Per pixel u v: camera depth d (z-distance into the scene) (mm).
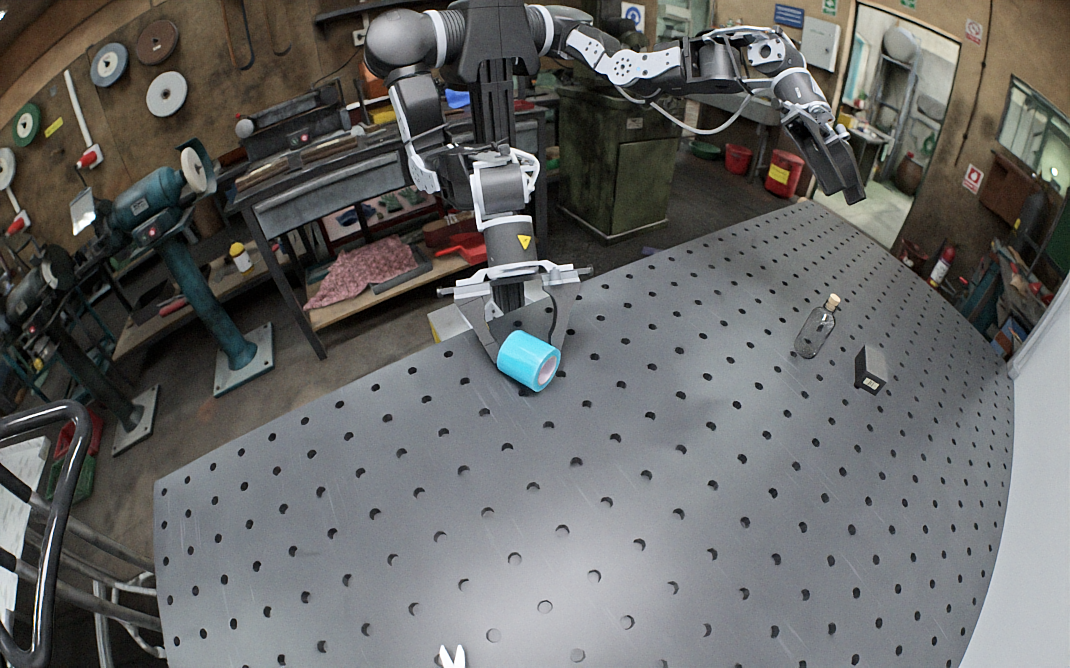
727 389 413
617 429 388
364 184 1198
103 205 761
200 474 354
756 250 617
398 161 1208
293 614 260
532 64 501
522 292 894
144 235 887
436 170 478
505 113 579
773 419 380
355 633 255
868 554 254
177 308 1587
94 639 562
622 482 348
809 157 272
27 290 584
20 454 237
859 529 275
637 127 1618
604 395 418
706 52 331
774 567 272
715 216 2376
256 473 360
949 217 1479
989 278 1000
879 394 385
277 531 316
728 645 232
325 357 1598
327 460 374
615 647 247
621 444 376
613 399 414
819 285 548
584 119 1730
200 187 992
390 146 1155
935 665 137
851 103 2901
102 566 811
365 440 390
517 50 473
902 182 3466
